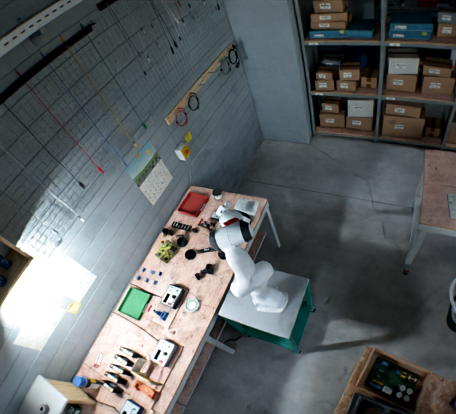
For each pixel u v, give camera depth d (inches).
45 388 57.95
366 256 100.33
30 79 49.93
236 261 54.07
